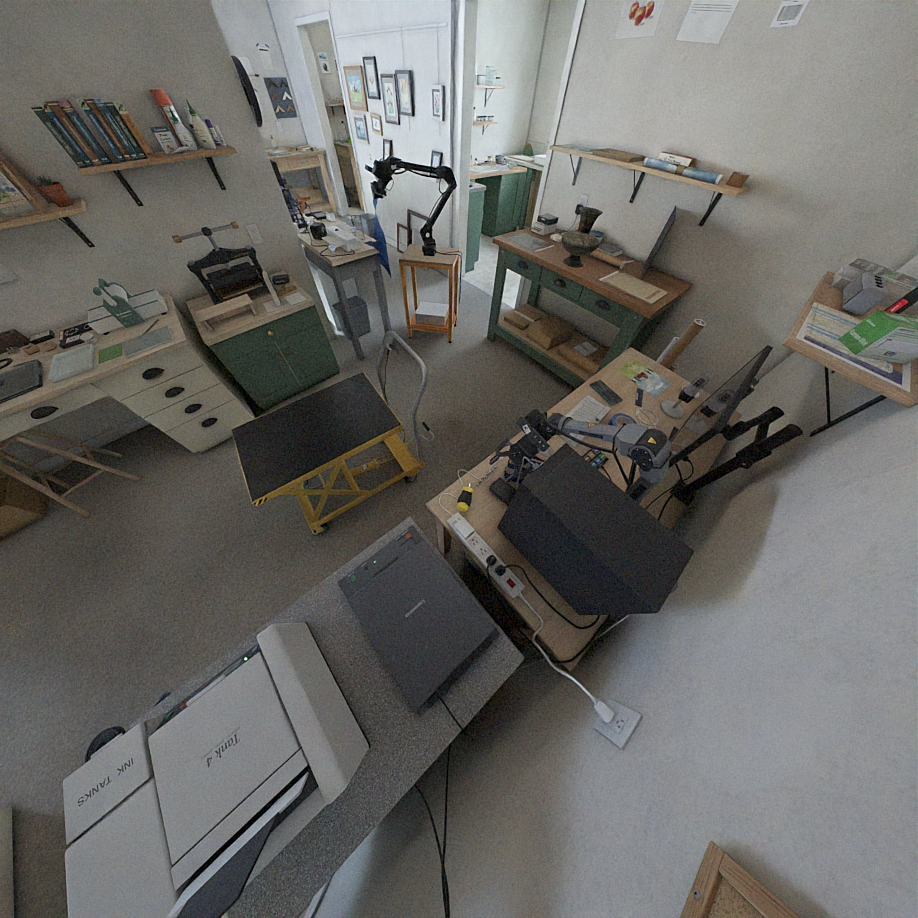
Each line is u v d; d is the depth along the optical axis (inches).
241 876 12.69
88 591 53.71
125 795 16.81
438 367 95.89
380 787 22.45
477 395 89.01
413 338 104.83
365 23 89.42
